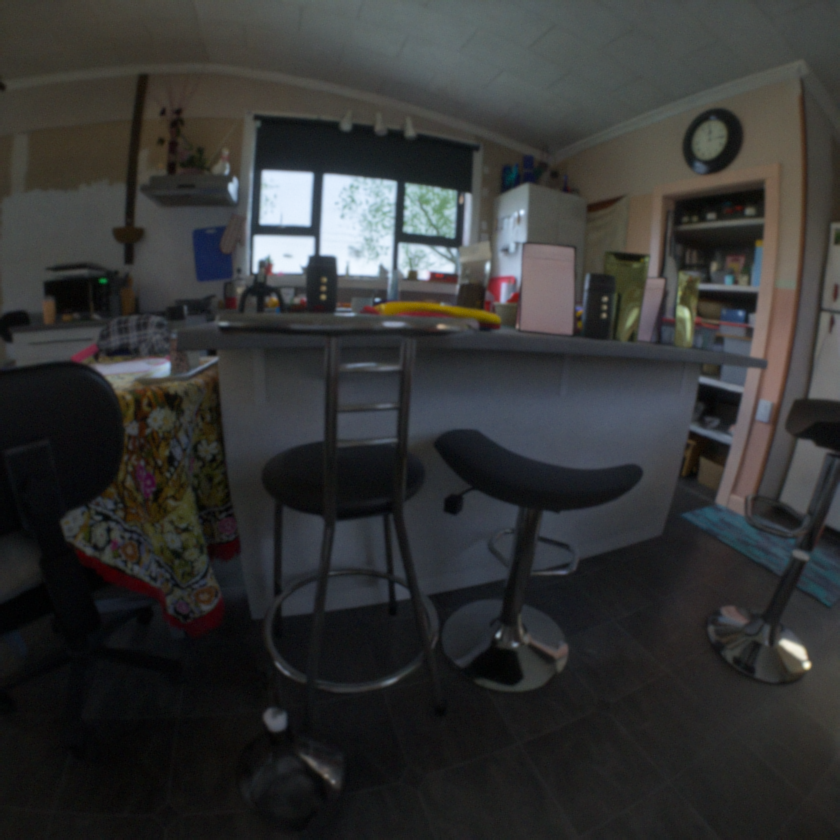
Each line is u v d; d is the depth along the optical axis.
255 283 0.873
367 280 3.066
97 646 0.771
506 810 0.619
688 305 1.101
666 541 1.675
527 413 1.248
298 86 2.465
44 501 0.452
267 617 0.893
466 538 1.307
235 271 2.710
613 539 1.593
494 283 3.346
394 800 0.639
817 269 1.566
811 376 1.789
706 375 2.434
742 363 1.158
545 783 0.675
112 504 0.676
